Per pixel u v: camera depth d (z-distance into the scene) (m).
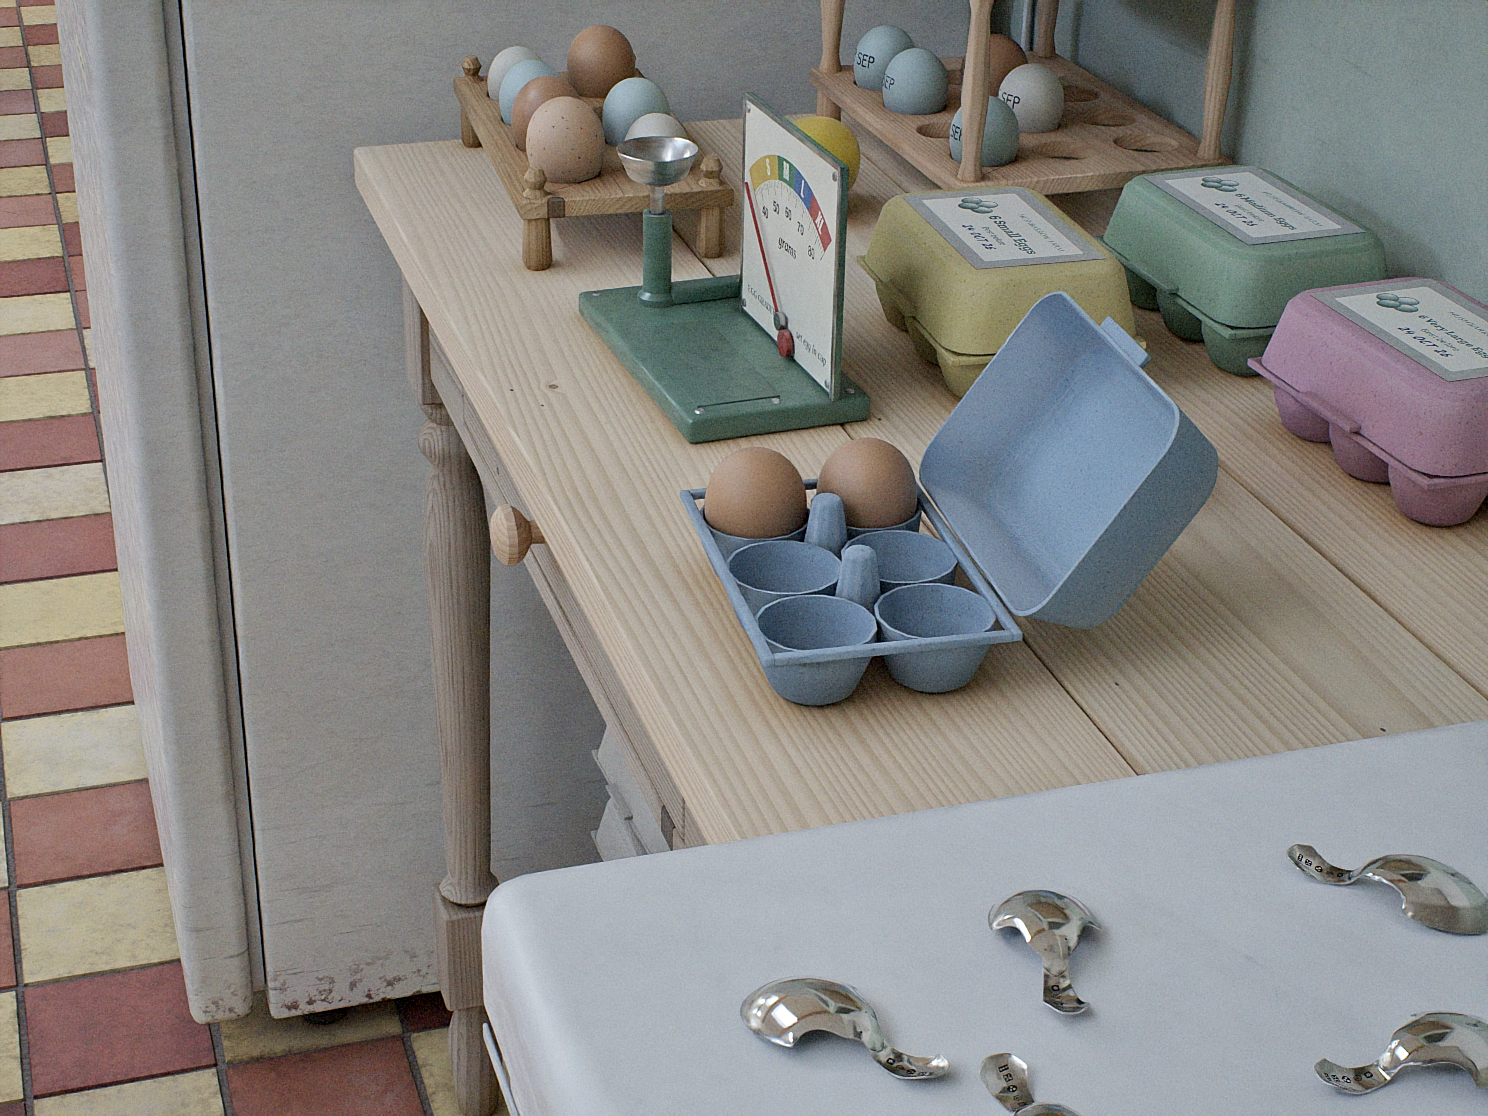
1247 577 1.094
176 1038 2.041
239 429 1.763
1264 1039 0.719
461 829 1.824
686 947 0.754
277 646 1.851
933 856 0.802
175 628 1.818
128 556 2.079
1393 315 1.184
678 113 1.757
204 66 1.638
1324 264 1.277
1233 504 1.162
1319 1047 0.716
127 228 1.672
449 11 1.673
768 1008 0.714
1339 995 0.739
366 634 1.870
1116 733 0.970
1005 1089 0.695
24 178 4.040
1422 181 1.319
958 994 0.736
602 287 1.405
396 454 1.810
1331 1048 0.716
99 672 2.585
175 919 2.060
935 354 1.297
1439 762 0.861
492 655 1.913
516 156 1.475
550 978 0.741
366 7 1.654
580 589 1.108
